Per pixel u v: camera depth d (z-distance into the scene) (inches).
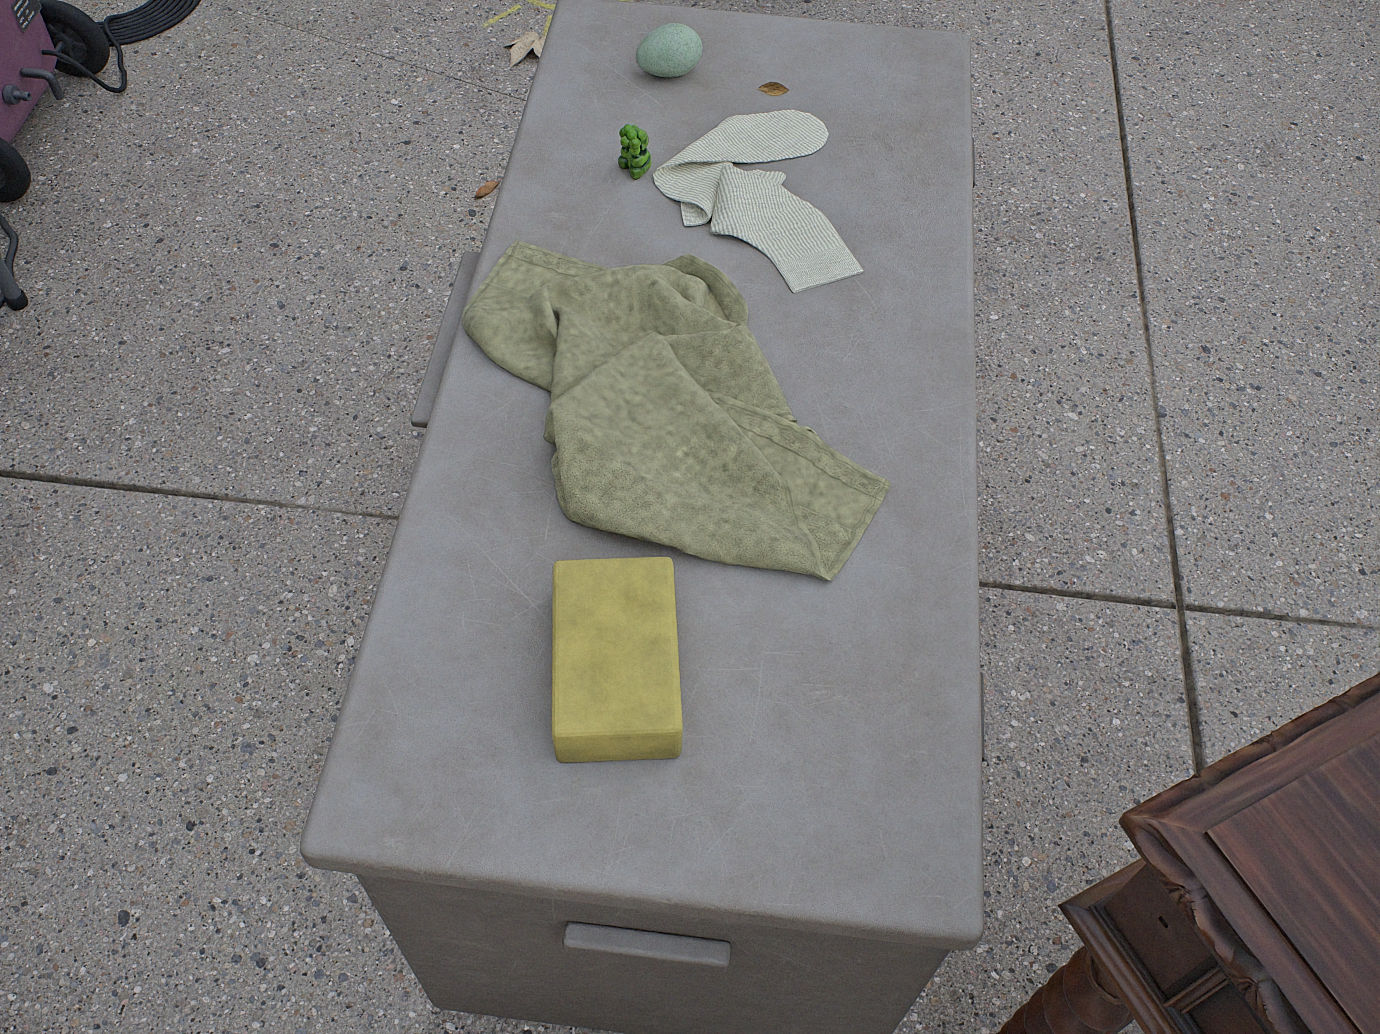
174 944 56.38
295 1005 55.04
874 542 43.98
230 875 58.22
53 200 83.68
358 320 78.24
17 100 82.05
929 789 38.80
